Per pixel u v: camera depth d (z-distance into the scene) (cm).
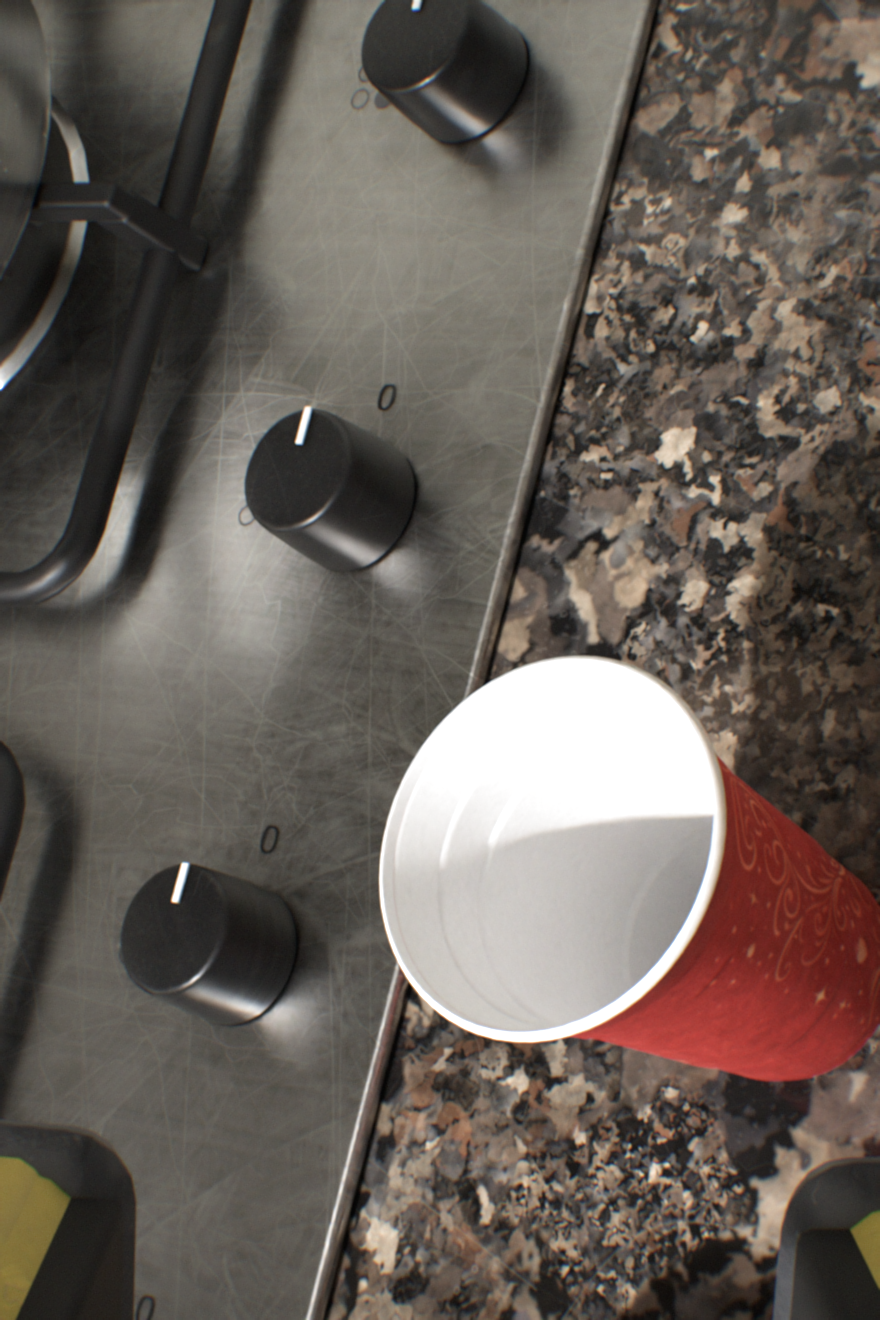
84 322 93.5
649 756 70.3
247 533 87.5
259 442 84.4
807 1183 17.7
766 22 83.9
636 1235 75.0
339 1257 79.2
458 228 86.7
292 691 84.9
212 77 91.4
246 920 80.7
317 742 83.9
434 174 87.8
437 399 85.3
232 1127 81.6
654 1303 74.2
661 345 82.5
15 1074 86.1
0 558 92.4
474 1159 78.0
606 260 84.4
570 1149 76.6
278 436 84.1
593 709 68.5
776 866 67.6
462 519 83.6
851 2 82.6
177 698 87.1
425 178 87.9
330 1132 79.9
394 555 84.4
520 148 86.4
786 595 78.1
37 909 87.5
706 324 81.9
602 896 73.2
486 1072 78.6
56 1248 16.8
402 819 68.7
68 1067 85.1
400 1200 78.8
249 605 86.7
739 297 81.6
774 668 77.7
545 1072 77.7
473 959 68.8
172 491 89.5
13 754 89.7
